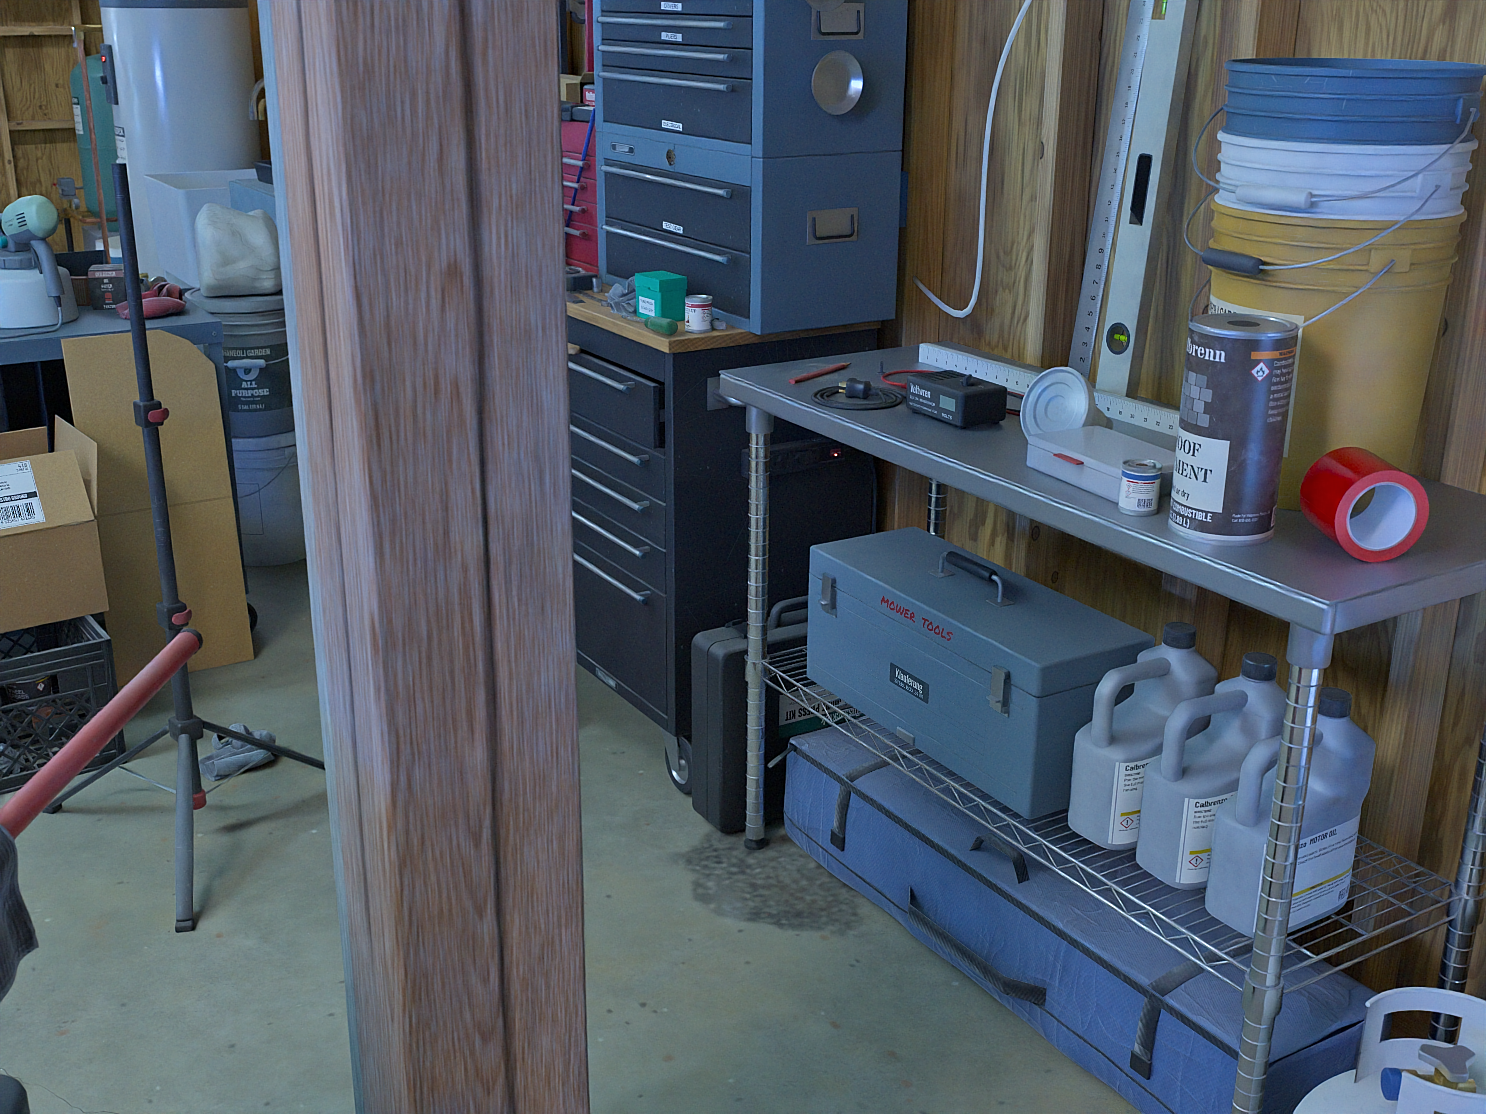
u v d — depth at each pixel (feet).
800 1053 8.045
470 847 4.815
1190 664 7.371
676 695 10.162
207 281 13.820
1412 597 5.947
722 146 9.479
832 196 9.470
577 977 5.176
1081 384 7.418
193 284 18.575
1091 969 7.685
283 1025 8.234
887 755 9.442
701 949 8.908
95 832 10.089
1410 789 7.754
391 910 4.774
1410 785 7.743
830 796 9.408
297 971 8.684
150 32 19.499
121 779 10.761
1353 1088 6.055
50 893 9.411
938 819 8.752
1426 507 6.034
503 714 4.742
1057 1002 7.904
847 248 9.634
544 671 4.772
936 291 10.382
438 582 4.503
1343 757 6.650
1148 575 9.243
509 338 4.400
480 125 4.184
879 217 9.691
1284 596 5.858
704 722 9.933
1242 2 7.644
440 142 4.139
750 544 9.290
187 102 19.824
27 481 10.727
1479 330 6.983
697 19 9.475
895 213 9.745
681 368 9.481
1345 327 6.354
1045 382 7.583
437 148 4.139
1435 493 6.930
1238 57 7.718
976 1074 7.899
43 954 8.820
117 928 9.067
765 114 9.074
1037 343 9.277
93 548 10.970
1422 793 7.820
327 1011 8.348
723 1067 7.937
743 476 9.942
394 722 4.558
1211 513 6.240
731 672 9.690
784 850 9.931
